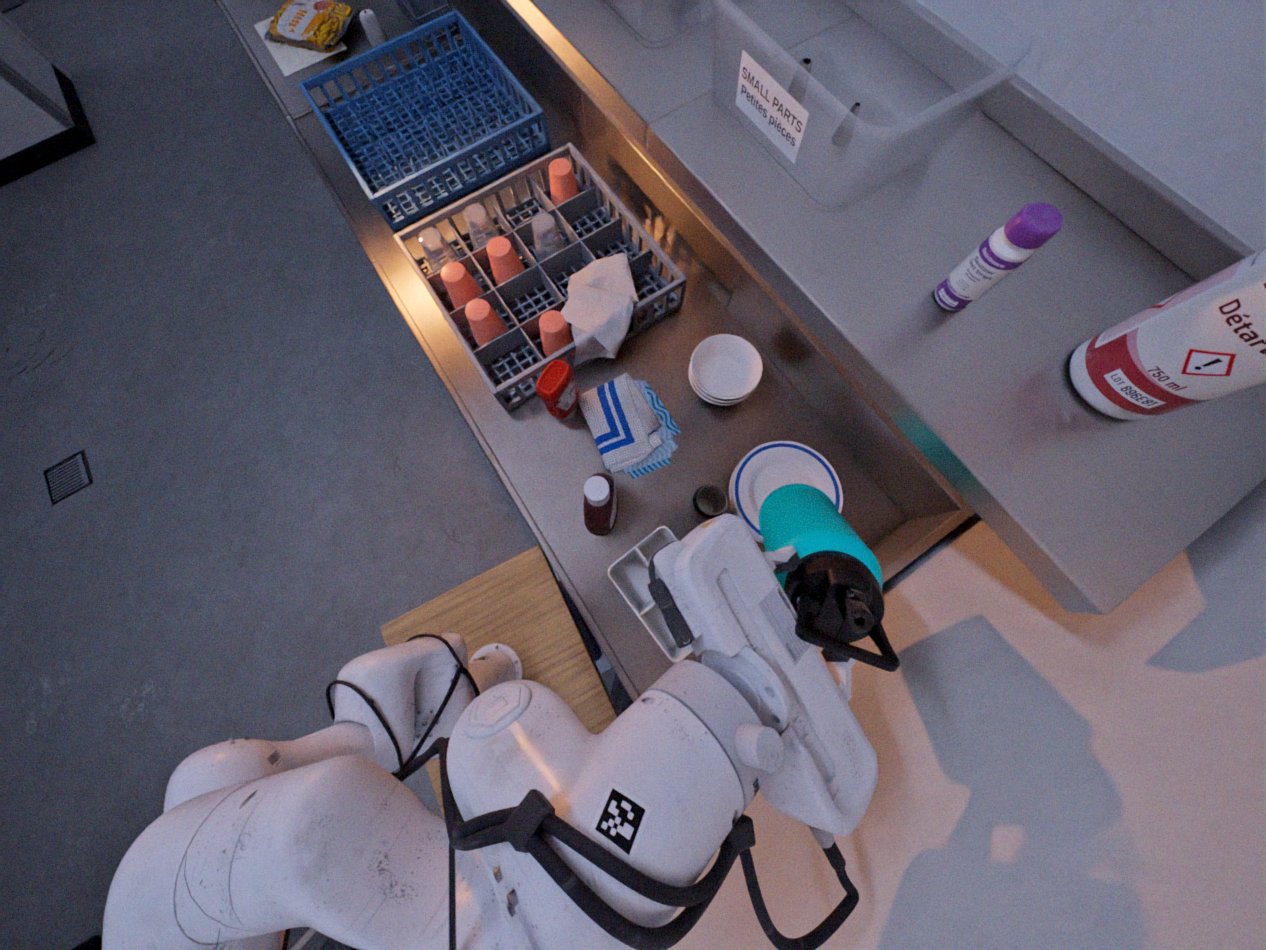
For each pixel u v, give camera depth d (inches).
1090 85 13.84
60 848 59.96
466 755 8.81
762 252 15.01
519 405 37.45
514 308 39.55
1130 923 7.47
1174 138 12.99
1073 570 11.64
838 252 14.70
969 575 22.29
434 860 10.88
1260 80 11.25
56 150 95.40
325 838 9.81
